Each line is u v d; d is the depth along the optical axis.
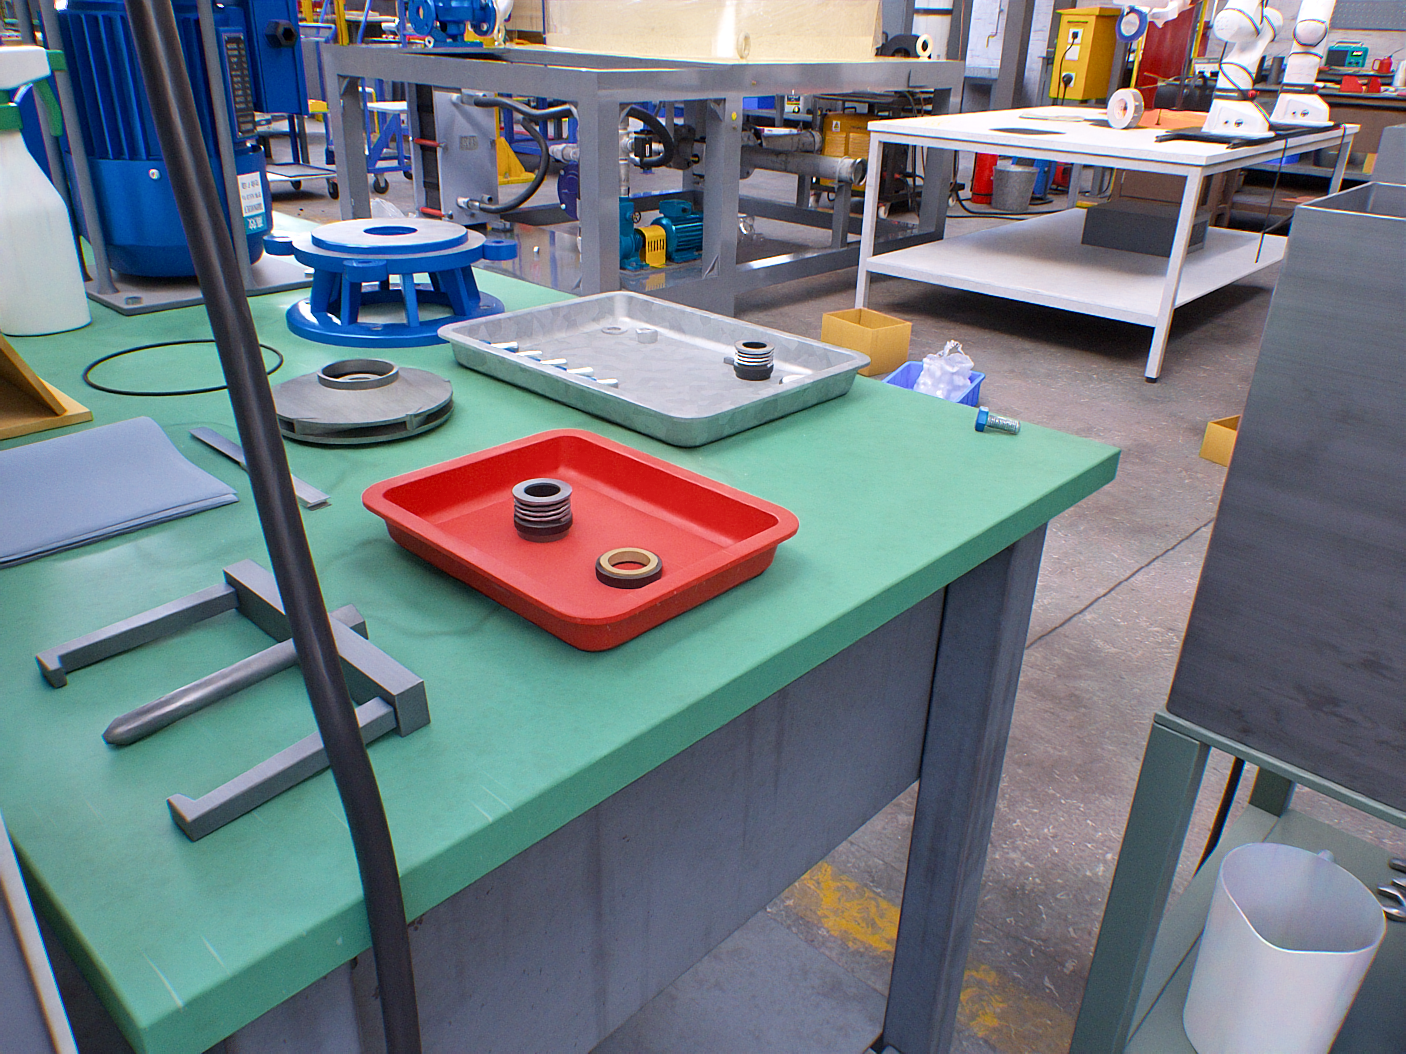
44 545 0.571
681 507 0.622
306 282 1.116
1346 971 0.926
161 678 0.471
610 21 4.031
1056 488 0.700
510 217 4.980
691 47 3.968
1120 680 1.914
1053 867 1.484
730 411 0.729
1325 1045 0.979
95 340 0.927
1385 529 0.721
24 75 0.875
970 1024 1.247
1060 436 0.784
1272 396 0.744
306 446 0.722
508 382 0.850
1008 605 0.782
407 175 7.056
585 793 0.433
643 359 0.912
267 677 0.464
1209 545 0.807
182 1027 0.323
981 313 4.302
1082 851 1.514
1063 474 0.718
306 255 0.932
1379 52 7.761
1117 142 3.493
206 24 0.971
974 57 9.831
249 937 0.343
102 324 0.972
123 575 0.554
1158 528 2.502
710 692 0.477
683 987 1.062
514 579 0.501
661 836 0.635
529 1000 0.589
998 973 1.315
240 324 0.320
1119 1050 1.027
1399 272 0.672
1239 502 0.781
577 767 0.425
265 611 0.498
